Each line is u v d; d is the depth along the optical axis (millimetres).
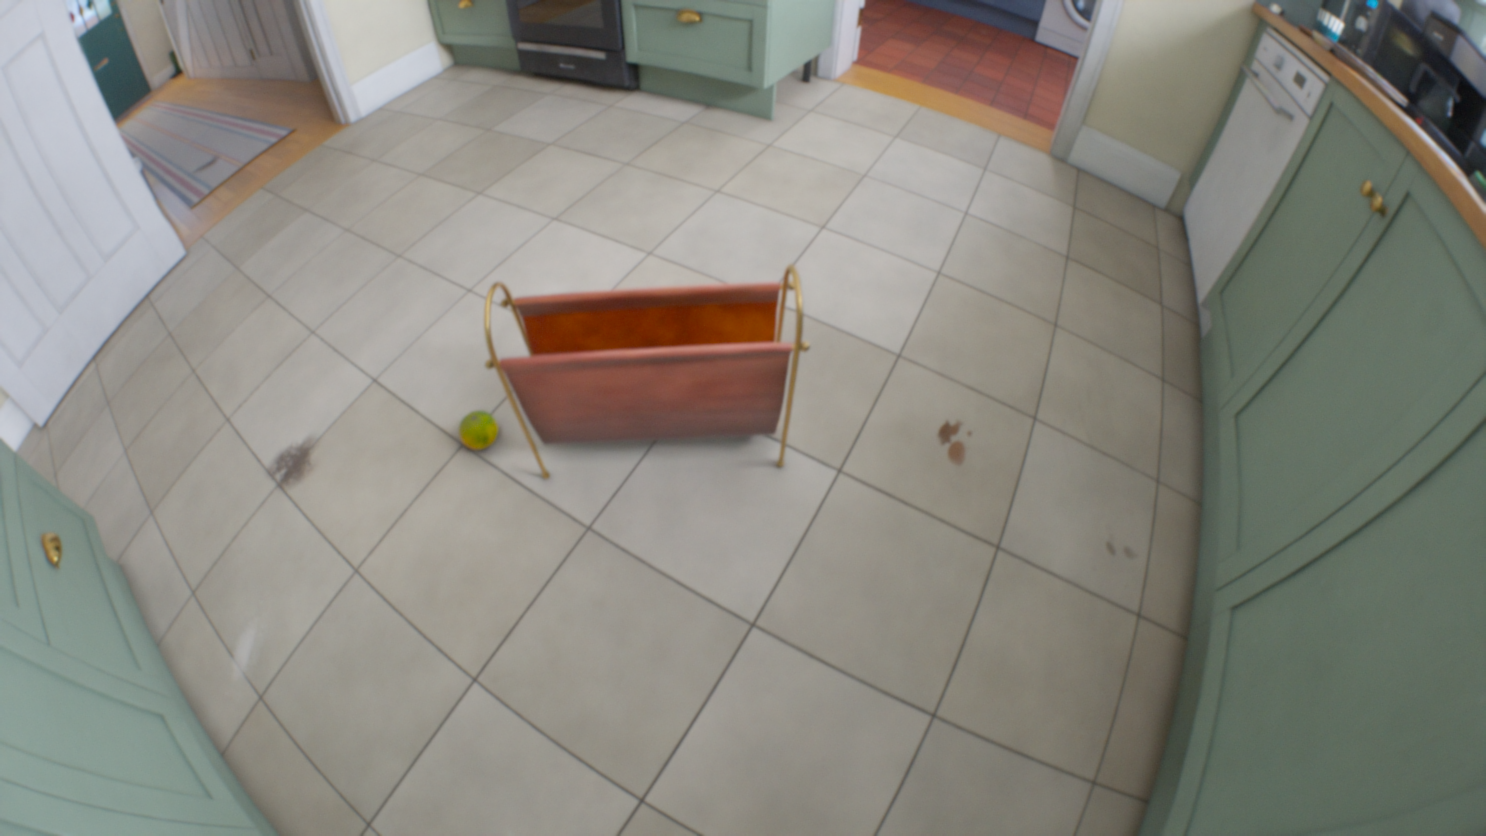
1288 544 574
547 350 969
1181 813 505
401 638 852
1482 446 218
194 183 1940
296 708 752
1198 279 1259
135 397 1157
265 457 1056
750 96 1828
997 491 1029
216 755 654
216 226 1662
